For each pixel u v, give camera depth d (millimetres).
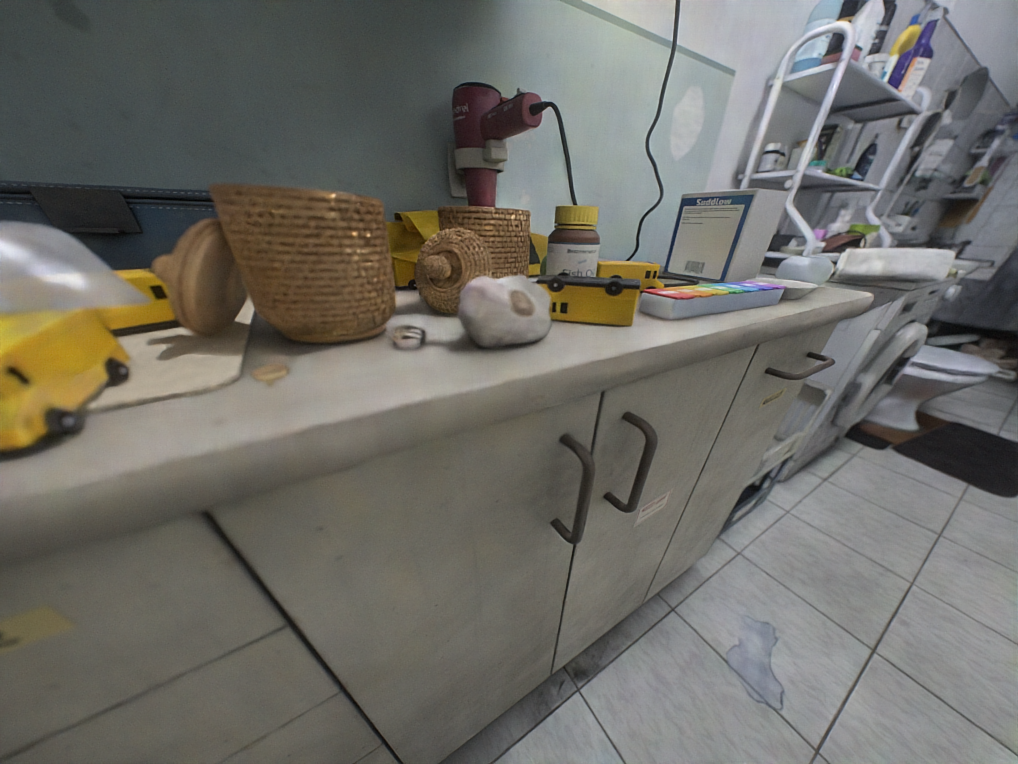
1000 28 1540
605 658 729
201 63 432
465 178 589
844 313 451
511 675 502
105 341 162
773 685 694
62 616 143
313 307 204
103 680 167
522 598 389
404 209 630
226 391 166
